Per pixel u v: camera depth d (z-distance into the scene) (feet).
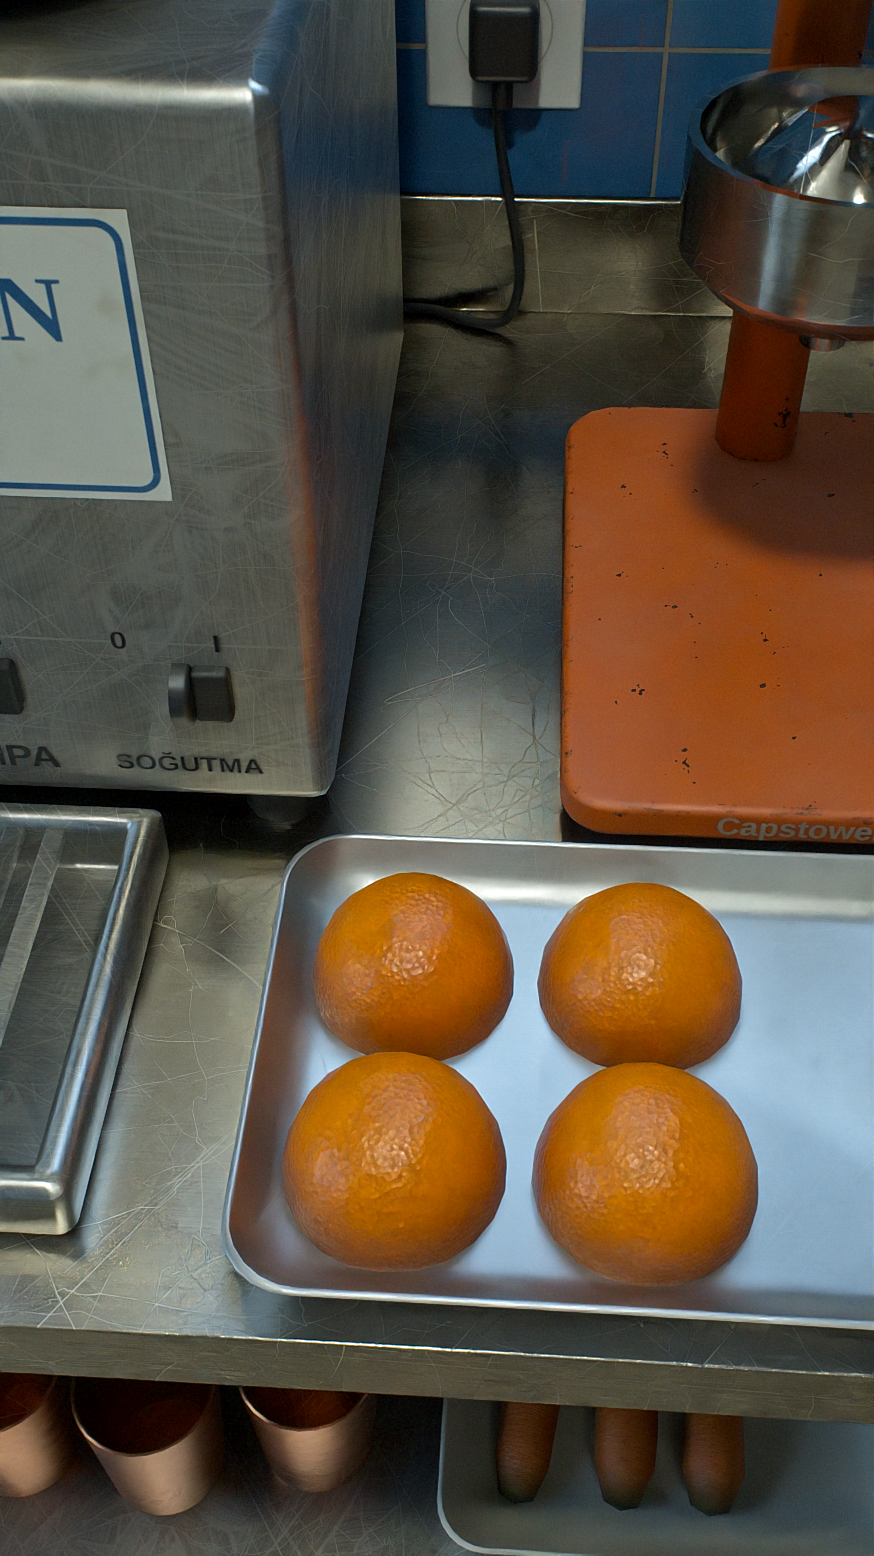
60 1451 2.798
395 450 2.708
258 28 1.465
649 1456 2.791
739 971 1.834
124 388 1.590
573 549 2.366
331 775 2.008
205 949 1.939
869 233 1.694
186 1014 1.869
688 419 2.614
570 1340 1.582
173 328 1.539
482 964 1.794
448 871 1.979
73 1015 1.852
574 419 2.772
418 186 2.884
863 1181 1.691
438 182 2.876
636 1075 1.653
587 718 2.103
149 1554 2.773
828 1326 1.518
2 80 1.393
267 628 1.810
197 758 1.969
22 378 1.589
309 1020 1.839
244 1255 1.584
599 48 2.689
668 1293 1.595
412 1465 2.876
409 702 2.254
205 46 1.436
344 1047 1.818
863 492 2.463
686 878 1.962
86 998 1.776
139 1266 1.642
